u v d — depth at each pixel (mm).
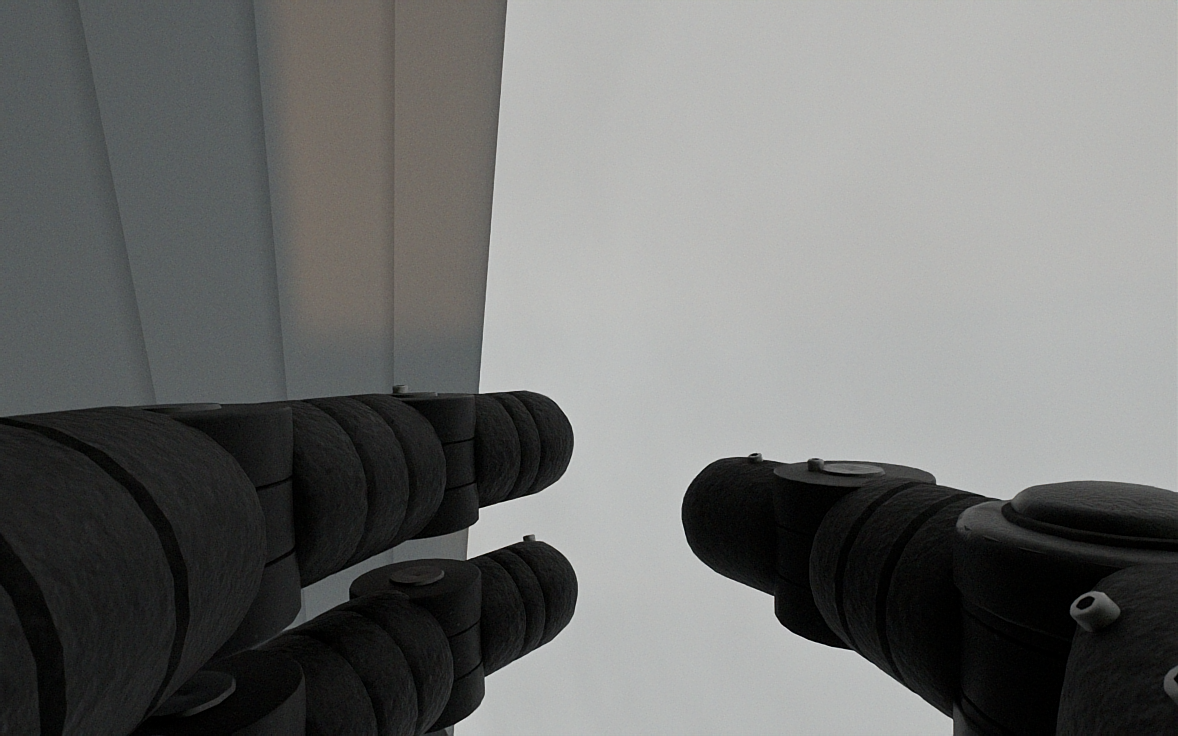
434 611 97
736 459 120
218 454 55
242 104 705
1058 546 55
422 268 912
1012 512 63
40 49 599
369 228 845
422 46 779
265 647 79
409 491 86
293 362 872
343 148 782
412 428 89
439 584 102
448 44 794
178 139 688
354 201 818
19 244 656
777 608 103
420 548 1161
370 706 78
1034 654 56
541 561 121
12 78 598
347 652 81
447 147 852
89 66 623
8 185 630
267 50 695
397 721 82
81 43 613
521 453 112
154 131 674
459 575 106
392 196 842
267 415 63
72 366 731
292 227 792
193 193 718
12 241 652
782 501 99
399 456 84
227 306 793
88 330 723
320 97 744
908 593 71
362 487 76
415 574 107
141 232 708
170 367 789
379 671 82
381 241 862
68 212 666
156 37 640
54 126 629
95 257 696
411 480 86
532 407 118
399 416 89
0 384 701
